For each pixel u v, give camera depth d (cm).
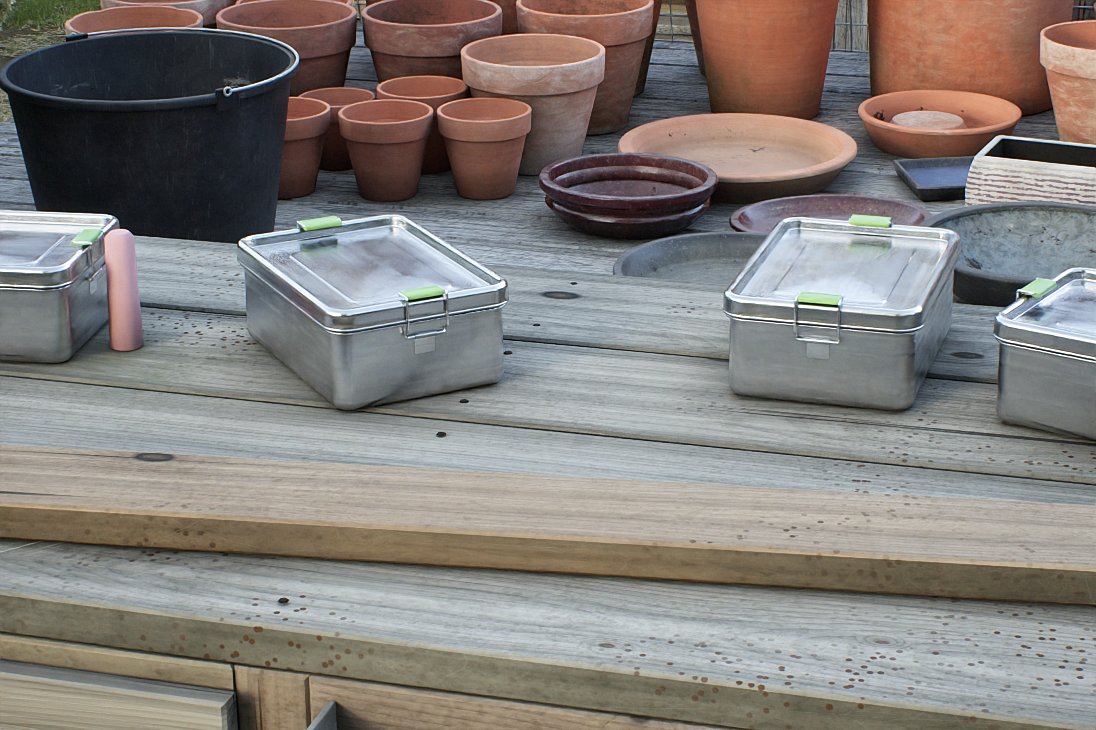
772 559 145.8
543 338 186.0
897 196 345.0
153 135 296.2
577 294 195.0
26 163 307.9
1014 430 168.6
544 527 148.8
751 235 317.5
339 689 142.9
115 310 183.5
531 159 354.4
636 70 374.5
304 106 351.5
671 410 172.6
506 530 148.4
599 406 173.4
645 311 191.2
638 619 143.4
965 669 137.2
